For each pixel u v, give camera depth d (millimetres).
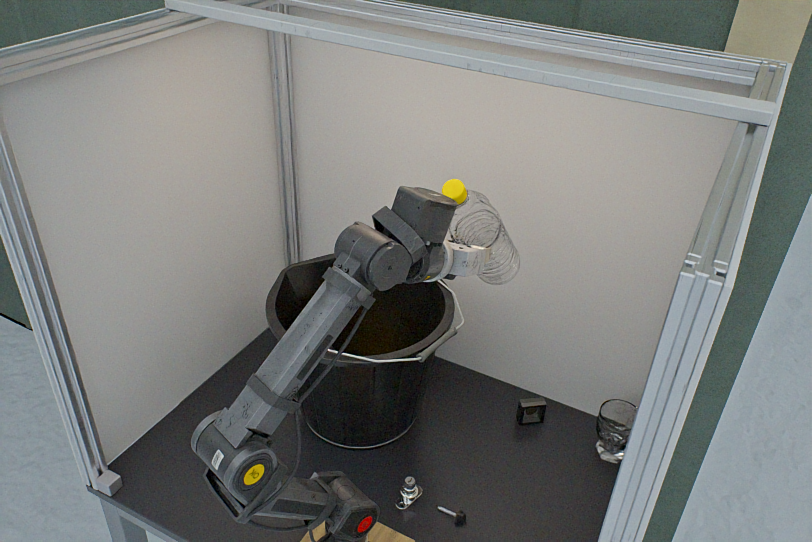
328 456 1274
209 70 1180
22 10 1938
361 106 1298
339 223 1467
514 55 1112
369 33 936
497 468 1265
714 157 1041
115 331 1163
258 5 1197
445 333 1159
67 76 947
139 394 1262
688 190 1083
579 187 1167
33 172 944
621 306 1238
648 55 990
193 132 1188
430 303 1312
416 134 1270
